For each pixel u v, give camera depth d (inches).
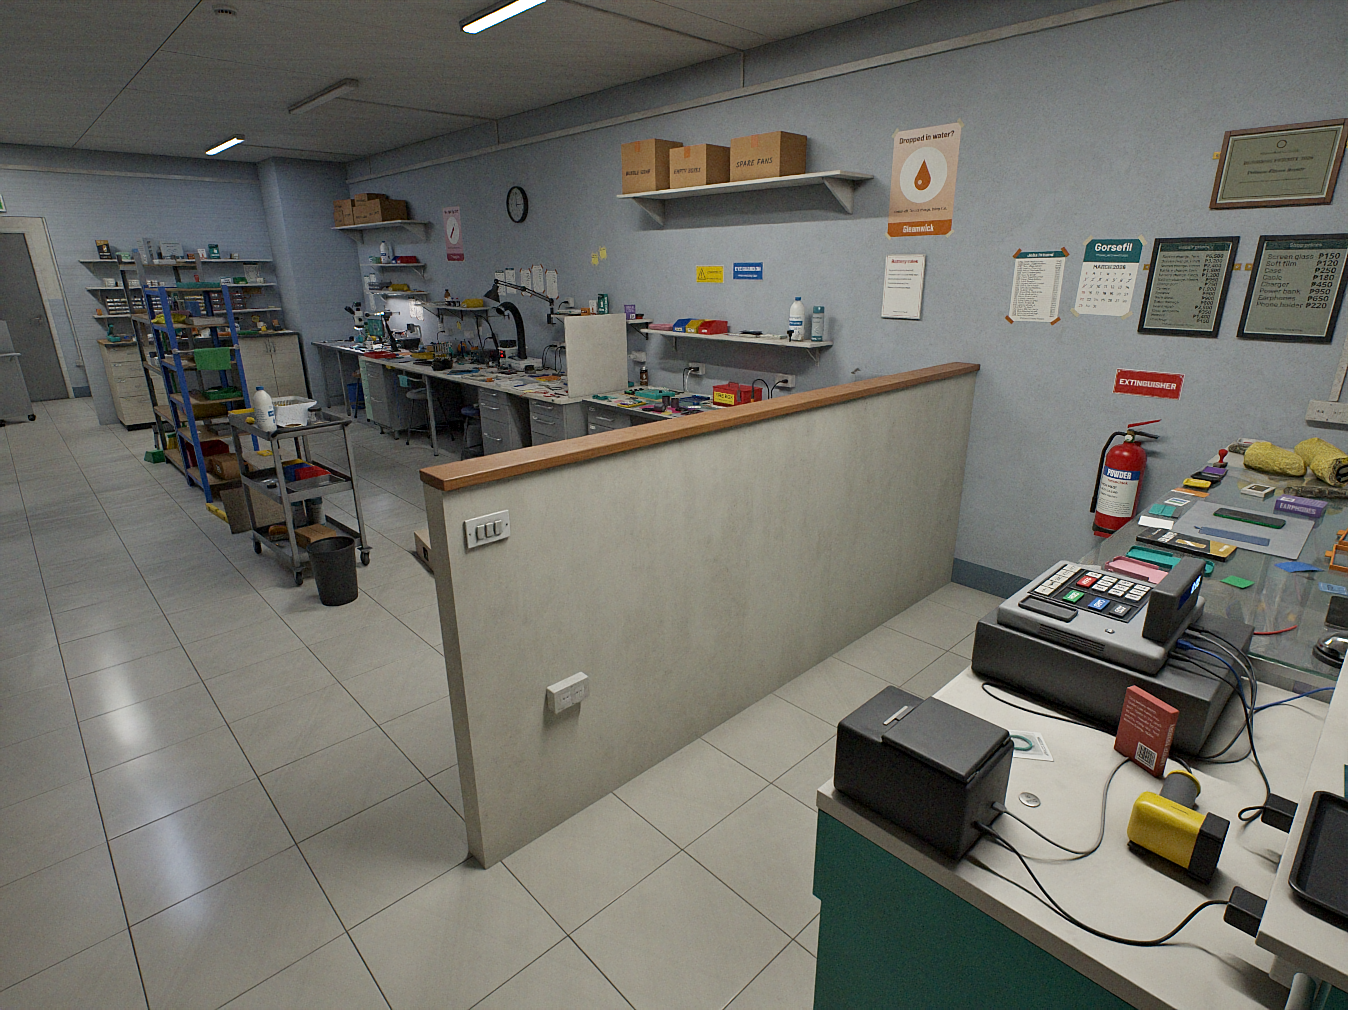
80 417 320.86
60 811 88.13
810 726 103.28
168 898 75.87
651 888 76.65
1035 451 131.36
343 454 254.55
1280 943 25.13
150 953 69.79
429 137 261.60
